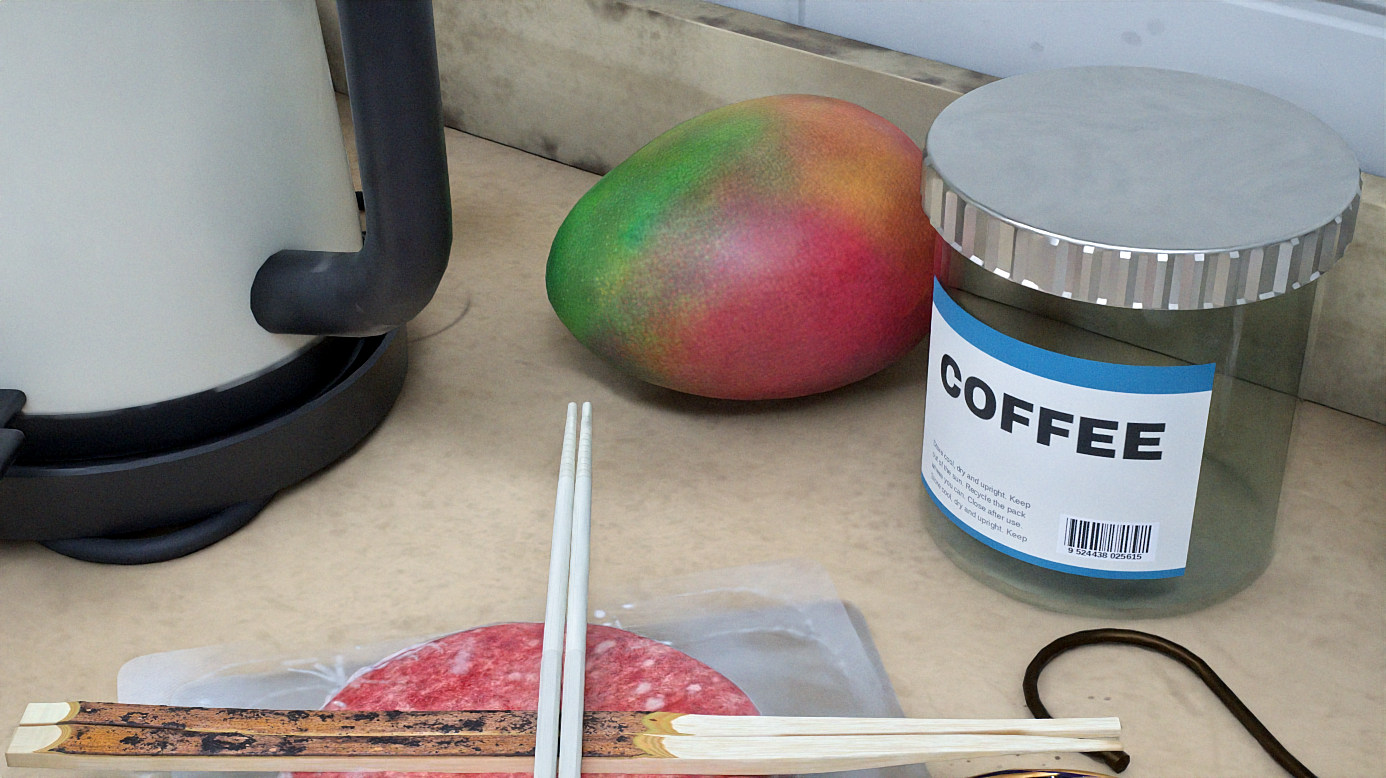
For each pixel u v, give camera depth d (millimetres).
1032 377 526
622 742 457
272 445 592
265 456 592
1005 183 523
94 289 562
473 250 731
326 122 608
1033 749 456
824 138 610
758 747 457
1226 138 545
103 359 570
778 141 607
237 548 586
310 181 599
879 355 618
